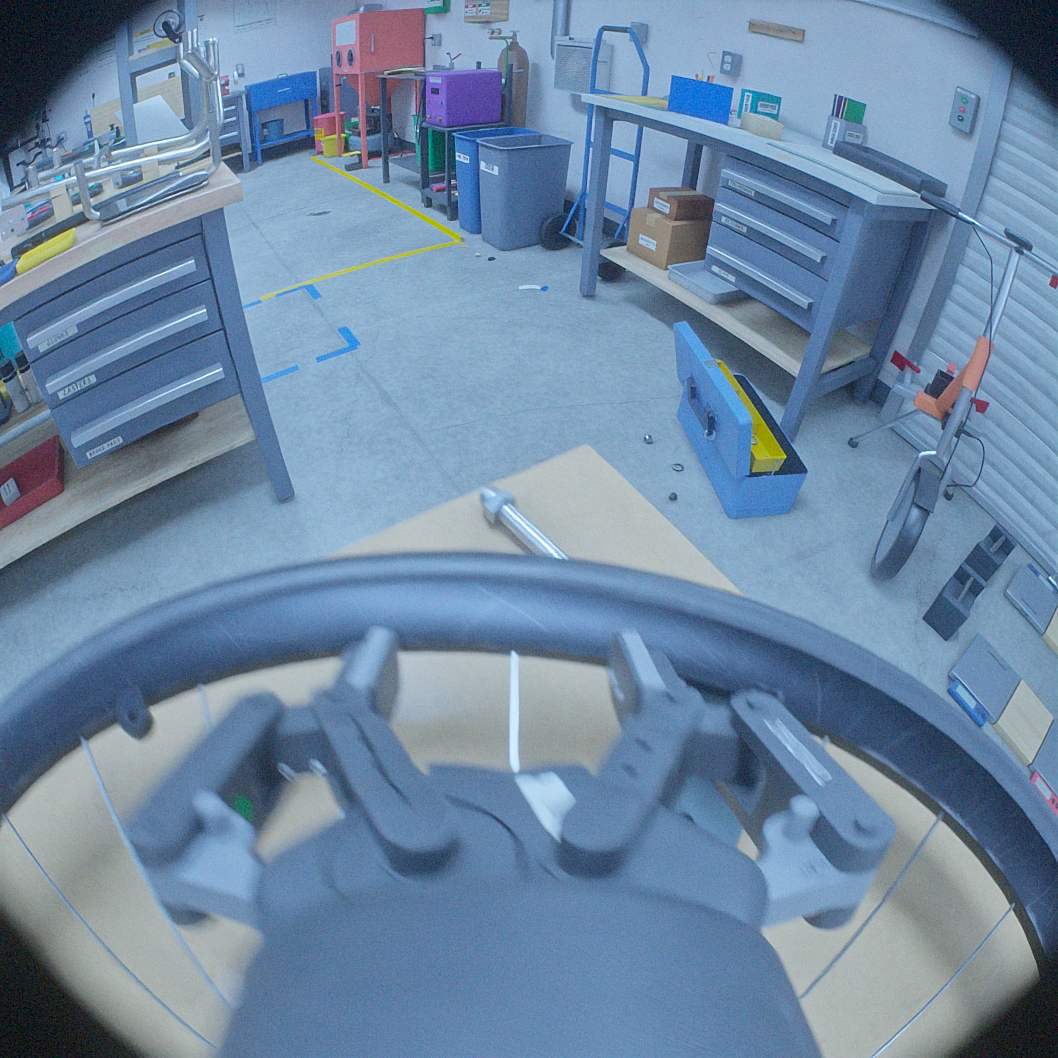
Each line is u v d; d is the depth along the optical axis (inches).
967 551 61.82
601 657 8.91
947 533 63.63
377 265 101.28
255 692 4.88
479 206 107.45
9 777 6.11
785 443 63.51
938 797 7.22
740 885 3.02
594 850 3.03
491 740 11.57
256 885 2.84
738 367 83.18
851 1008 7.52
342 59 133.74
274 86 150.08
